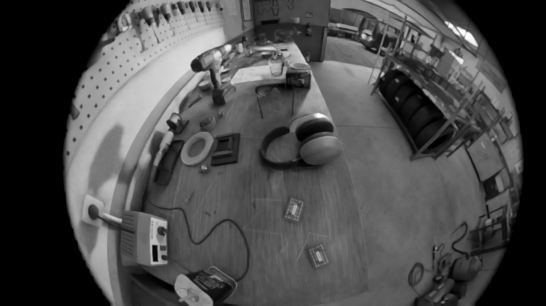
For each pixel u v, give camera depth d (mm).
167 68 340
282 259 229
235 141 357
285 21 1868
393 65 1689
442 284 413
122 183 190
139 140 272
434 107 1001
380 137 1573
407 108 1335
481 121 935
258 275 210
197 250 222
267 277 208
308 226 264
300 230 260
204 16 370
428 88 873
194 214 265
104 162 120
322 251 232
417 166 1357
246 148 360
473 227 725
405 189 1208
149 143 310
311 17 1788
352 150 1456
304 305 175
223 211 275
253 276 208
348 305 680
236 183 310
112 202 137
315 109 441
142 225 160
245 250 235
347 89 2141
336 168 331
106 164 128
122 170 195
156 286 134
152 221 185
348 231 256
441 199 1097
